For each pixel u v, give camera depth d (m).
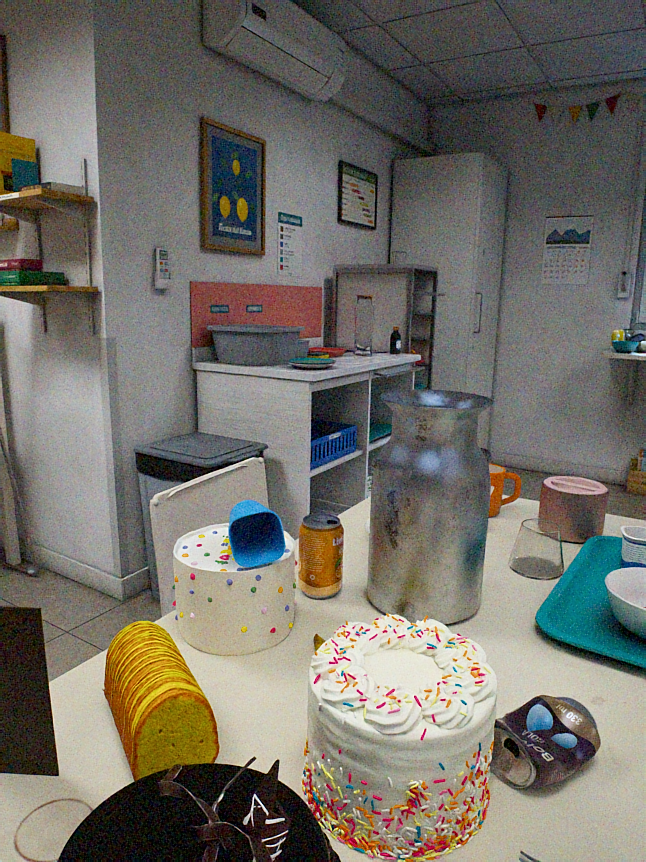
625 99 3.497
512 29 2.885
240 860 0.401
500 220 3.901
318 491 2.868
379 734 0.433
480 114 3.961
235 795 0.458
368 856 0.454
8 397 2.492
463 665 0.494
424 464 0.754
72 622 2.137
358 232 3.511
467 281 3.637
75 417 2.265
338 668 0.489
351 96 3.146
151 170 2.151
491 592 0.892
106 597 2.326
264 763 0.551
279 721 0.609
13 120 2.153
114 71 1.953
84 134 1.964
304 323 3.142
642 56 3.117
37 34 2.004
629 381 3.604
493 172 3.650
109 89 1.948
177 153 2.245
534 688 0.666
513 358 4.156
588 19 2.733
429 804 0.444
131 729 0.510
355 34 3.011
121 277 2.108
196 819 0.434
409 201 3.734
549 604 0.813
